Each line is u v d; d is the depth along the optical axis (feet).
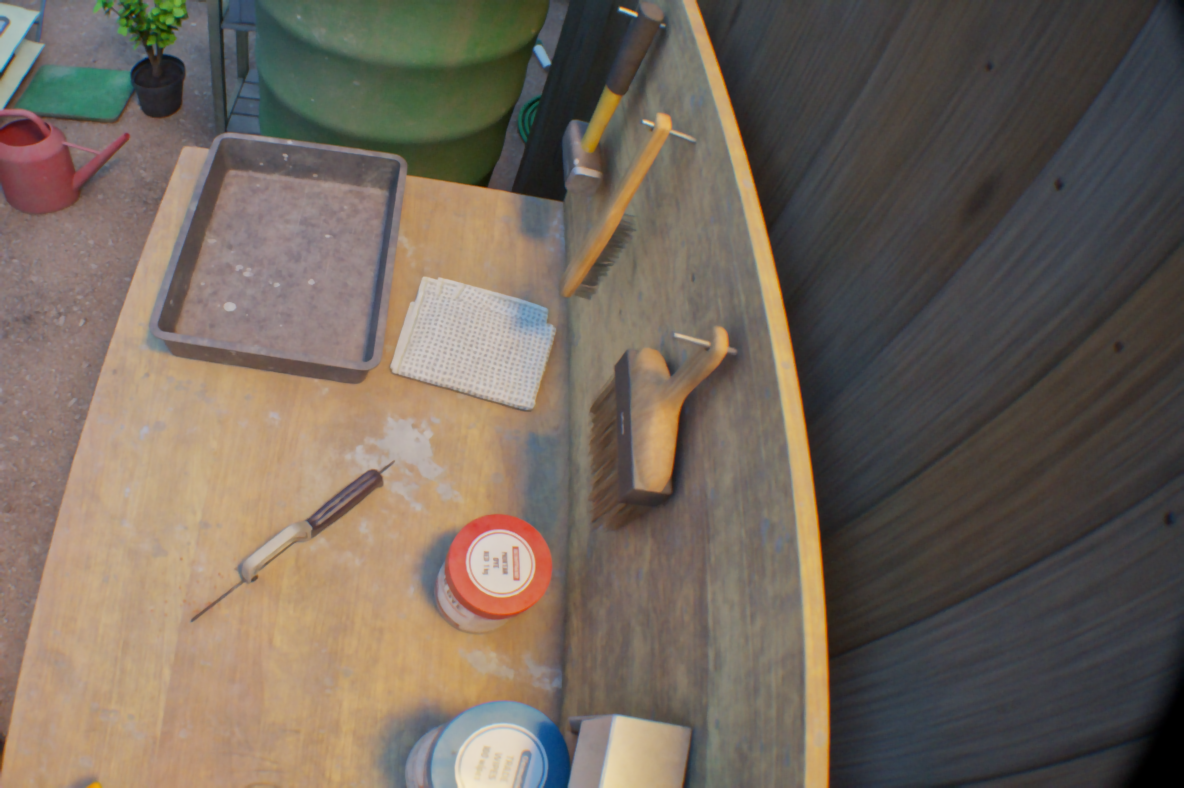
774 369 1.629
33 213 7.333
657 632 2.002
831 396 1.808
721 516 1.772
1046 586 0.904
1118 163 0.828
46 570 2.764
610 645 2.341
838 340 1.800
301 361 3.146
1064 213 0.980
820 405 1.857
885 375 1.556
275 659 2.703
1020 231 1.109
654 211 2.610
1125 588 0.714
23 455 5.966
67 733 2.432
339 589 2.879
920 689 1.178
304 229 3.787
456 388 3.364
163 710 2.541
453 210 3.968
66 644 2.619
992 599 1.040
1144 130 0.753
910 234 1.506
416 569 2.953
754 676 1.429
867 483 1.573
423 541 3.019
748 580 1.566
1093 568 0.799
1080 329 0.935
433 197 4.002
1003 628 0.989
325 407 3.294
